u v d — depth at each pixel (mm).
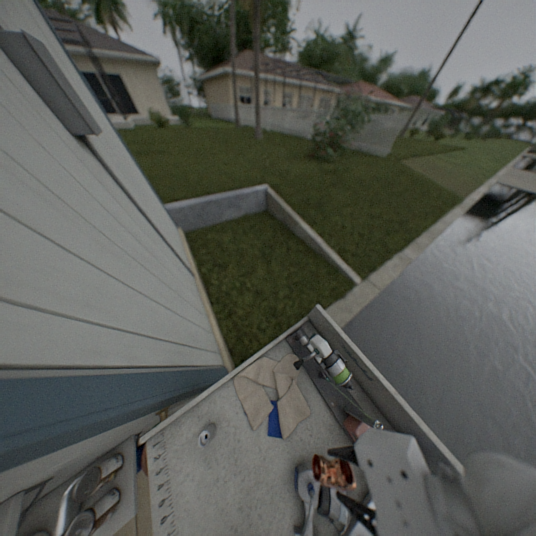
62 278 296
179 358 580
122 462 514
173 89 14600
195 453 309
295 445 325
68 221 376
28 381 179
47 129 451
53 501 453
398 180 4095
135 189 1103
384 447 169
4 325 191
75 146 567
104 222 528
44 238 297
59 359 231
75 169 502
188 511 261
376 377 319
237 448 317
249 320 1477
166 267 949
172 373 469
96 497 466
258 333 1420
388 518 144
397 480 149
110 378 280
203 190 2517
